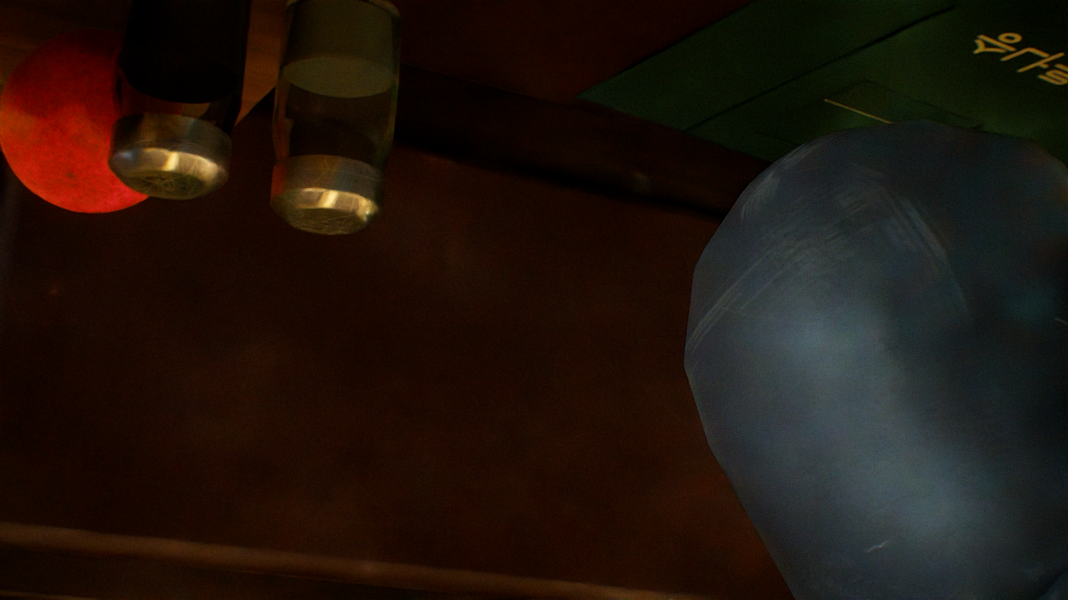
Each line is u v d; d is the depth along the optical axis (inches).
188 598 43.57
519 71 50.32
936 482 2.95
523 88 51.58
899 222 3.12
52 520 40.94
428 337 47.34
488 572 46.42
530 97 52.93
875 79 49.31
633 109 52.66
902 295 3.05
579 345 49.78
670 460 50.36
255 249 45.40
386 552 45.07
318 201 21.61
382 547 45.05
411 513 45.72
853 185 3.21
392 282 47.21
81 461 41.64
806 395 3.12
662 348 51.24
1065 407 2.92
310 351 45.44
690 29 46.85
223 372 44.06
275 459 44.17
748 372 3.23
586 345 49.90
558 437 48.63
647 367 50.79
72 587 42.18
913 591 2.97
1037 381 2.95
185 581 43.64
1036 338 2.98
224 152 20.99
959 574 2.91
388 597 46.32
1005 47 46.76
